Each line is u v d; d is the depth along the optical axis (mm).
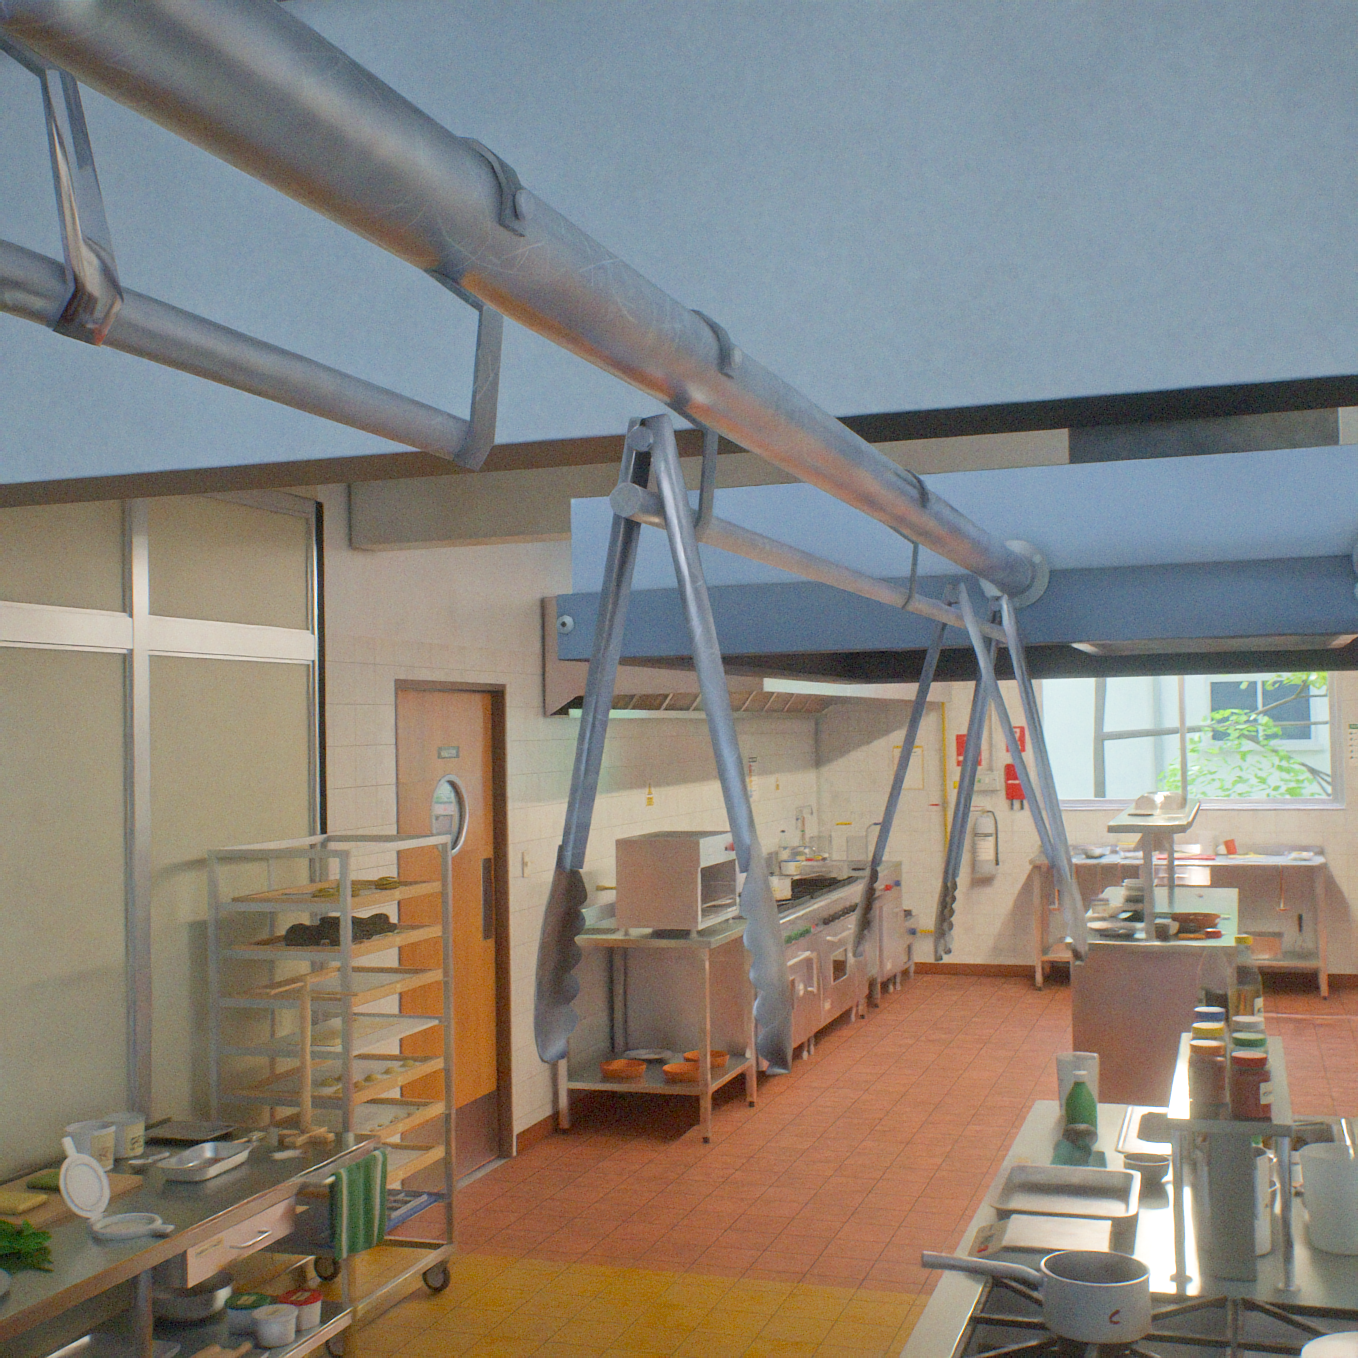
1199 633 1650
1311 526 1627
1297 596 1622
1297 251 1794
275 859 5495
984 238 1902
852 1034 9832
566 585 7896
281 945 5147
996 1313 2771
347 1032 4846
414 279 2137
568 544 7934
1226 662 3008
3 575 4323
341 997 4855
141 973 4781
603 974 8206
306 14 2197
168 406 2252
